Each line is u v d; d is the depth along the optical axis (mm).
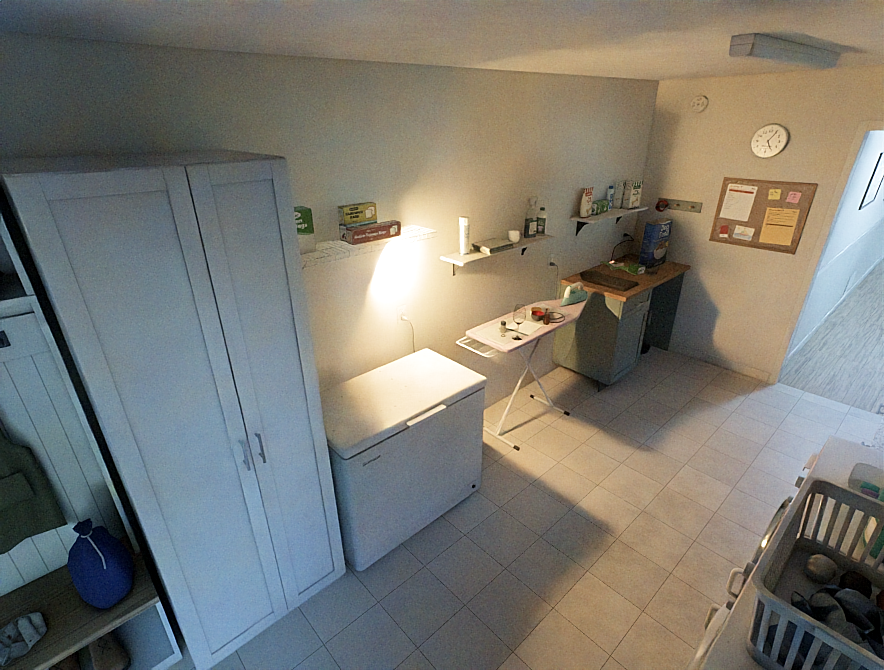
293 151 2159
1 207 1572
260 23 1299
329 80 2169
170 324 1494
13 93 1513
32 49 1512
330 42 1658
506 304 3622
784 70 3331
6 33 1467
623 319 3766
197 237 1461
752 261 4000
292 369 1851
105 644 2028
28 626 1745
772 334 4053
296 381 1881
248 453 1824
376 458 2267
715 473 3155
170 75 1763
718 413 3776
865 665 945
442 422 2528
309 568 2258
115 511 2109
